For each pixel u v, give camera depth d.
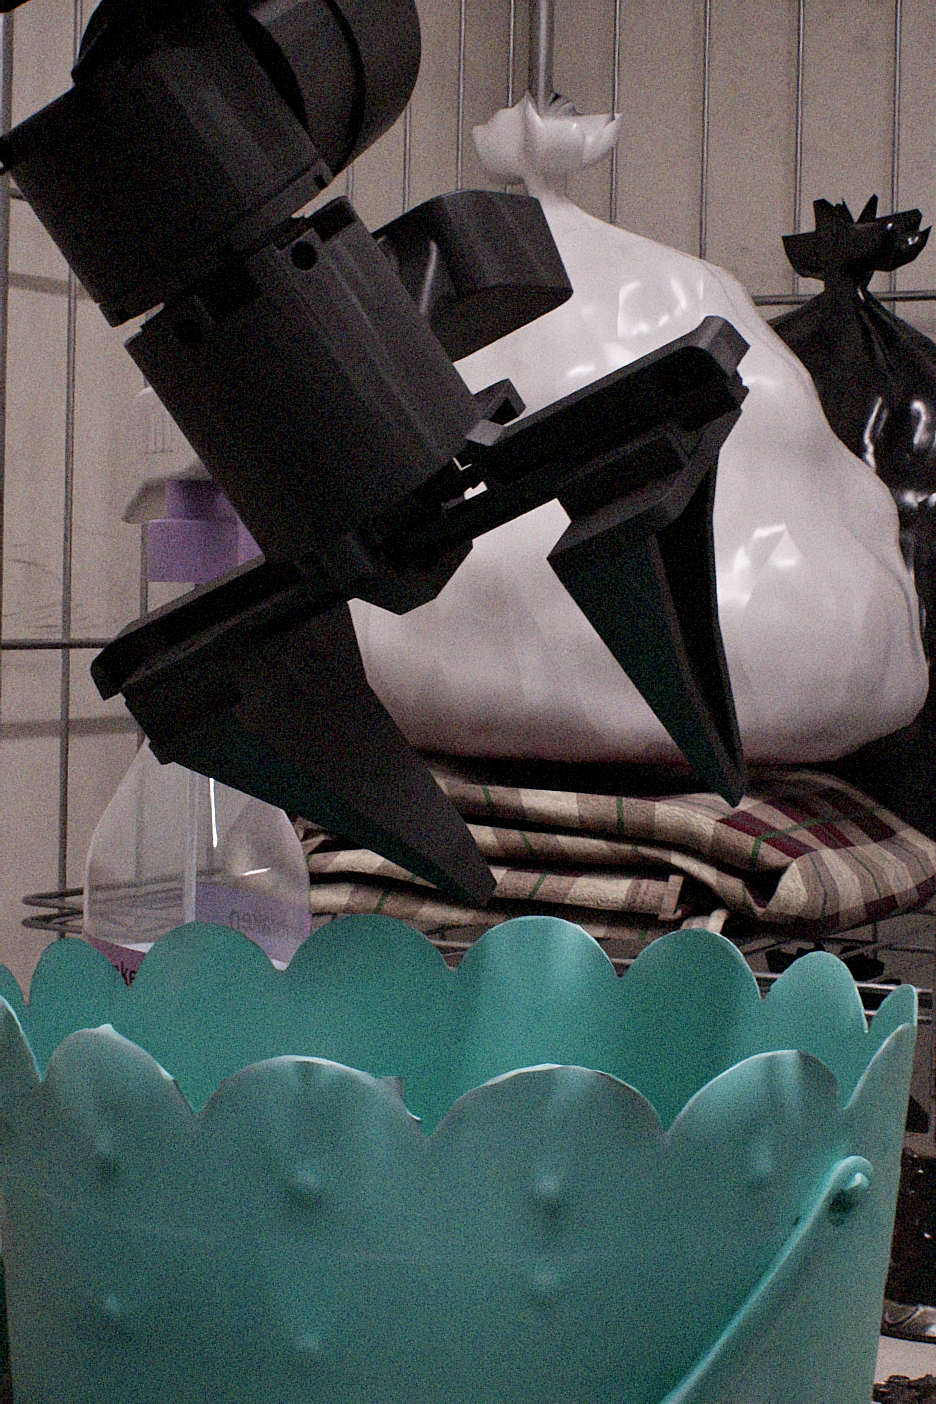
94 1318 0.453
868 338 1.944
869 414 1.898
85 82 0.502
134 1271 0.445
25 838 1.828
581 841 1.570
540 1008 0.604
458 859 0.598
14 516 1.804
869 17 2.245
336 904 1.636
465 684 1.597
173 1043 0.585
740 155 2.308
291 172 0.524
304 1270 0.429
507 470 0.547
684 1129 0.432
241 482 0.539
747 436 1.585
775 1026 0.565
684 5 2.332
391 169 2.230
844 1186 0.451
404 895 1.621
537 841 1.586
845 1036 0.541
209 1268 0.436
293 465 0.531
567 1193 0.426
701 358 0.522
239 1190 0.431
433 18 2.283
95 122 0.509
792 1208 0.448
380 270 0.538
